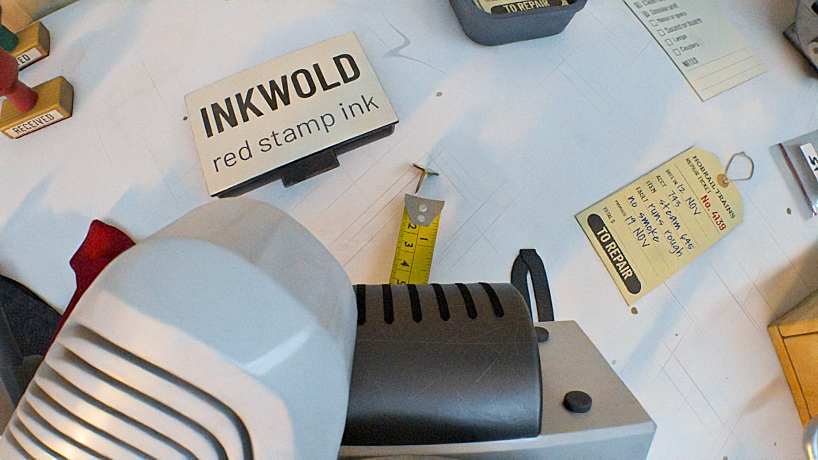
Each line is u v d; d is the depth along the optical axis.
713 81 0.285
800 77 0.297
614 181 0.257
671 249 0.244
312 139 0.239
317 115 0.243
